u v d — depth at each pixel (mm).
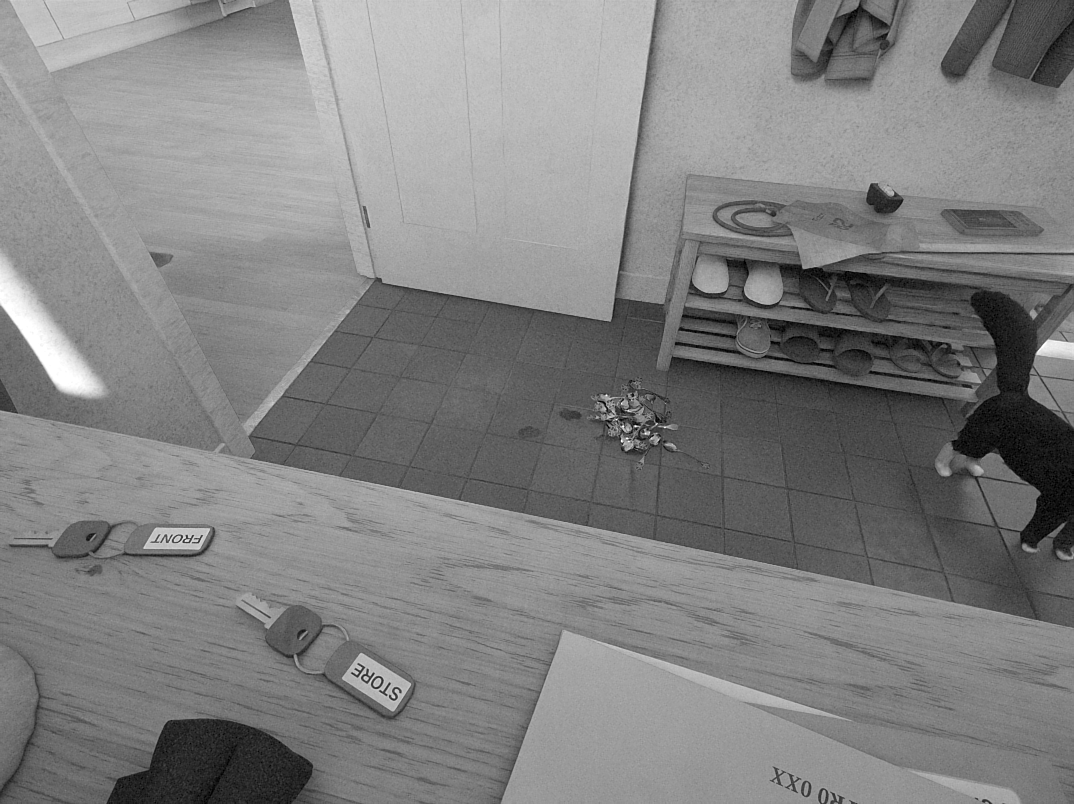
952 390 1514
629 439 1435
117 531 328
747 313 1461
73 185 868
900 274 1315
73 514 336
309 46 1499
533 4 1270
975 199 1492
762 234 1319
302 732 256
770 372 1659
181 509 339
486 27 1325
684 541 1242
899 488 1361
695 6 1338
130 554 315
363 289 1924
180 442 1175
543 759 245
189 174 2556
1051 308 1296
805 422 1514
